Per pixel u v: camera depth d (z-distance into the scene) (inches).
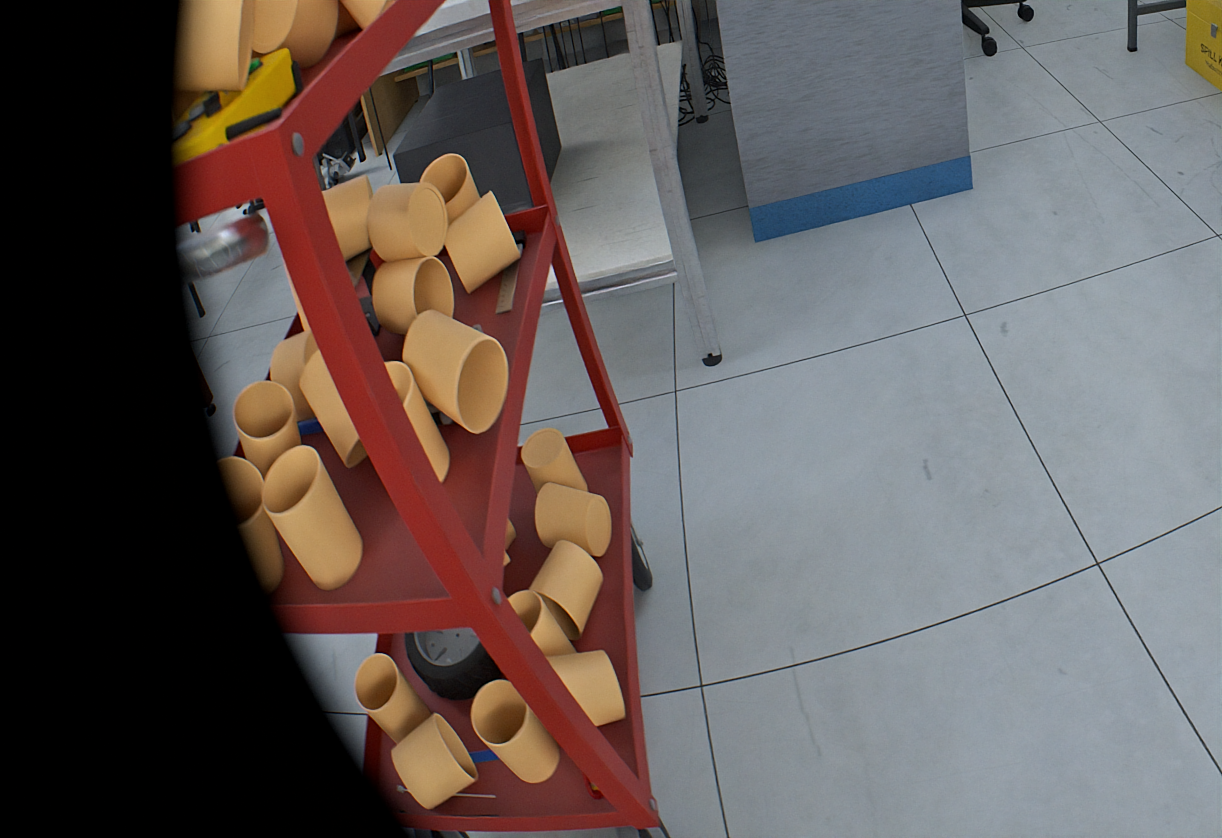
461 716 22.92
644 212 56.45
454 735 21.33
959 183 77.37
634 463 47.14
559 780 22.08
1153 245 69.45
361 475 19.33
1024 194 77.18
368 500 18.51
